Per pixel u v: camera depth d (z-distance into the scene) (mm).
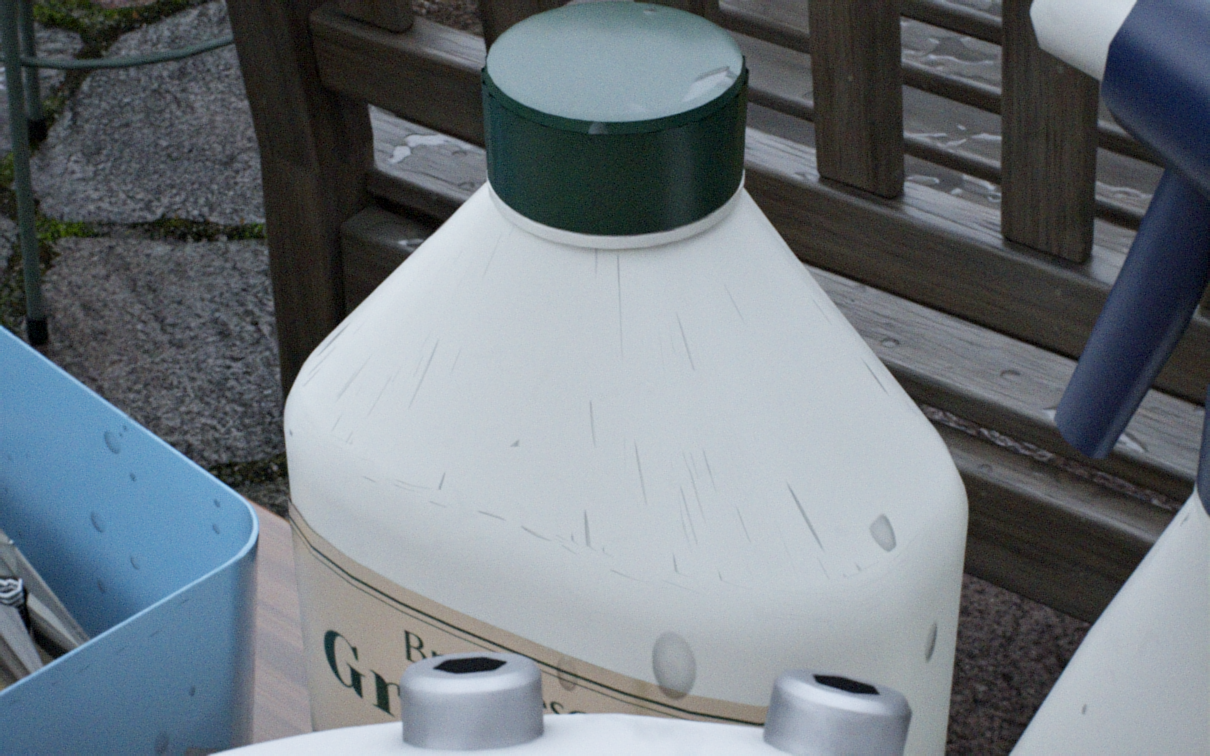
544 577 346
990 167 1437
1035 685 1680
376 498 359
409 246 1388
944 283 1161
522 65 330
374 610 371
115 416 486
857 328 1279
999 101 1500
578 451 339
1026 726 1648
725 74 328
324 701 396
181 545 485
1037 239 1118
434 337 348
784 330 338
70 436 503
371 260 1406
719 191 331
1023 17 1043
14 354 508
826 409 339
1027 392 1232
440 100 1299
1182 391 1112
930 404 1251
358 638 377
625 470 337
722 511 334
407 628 368
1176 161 283
